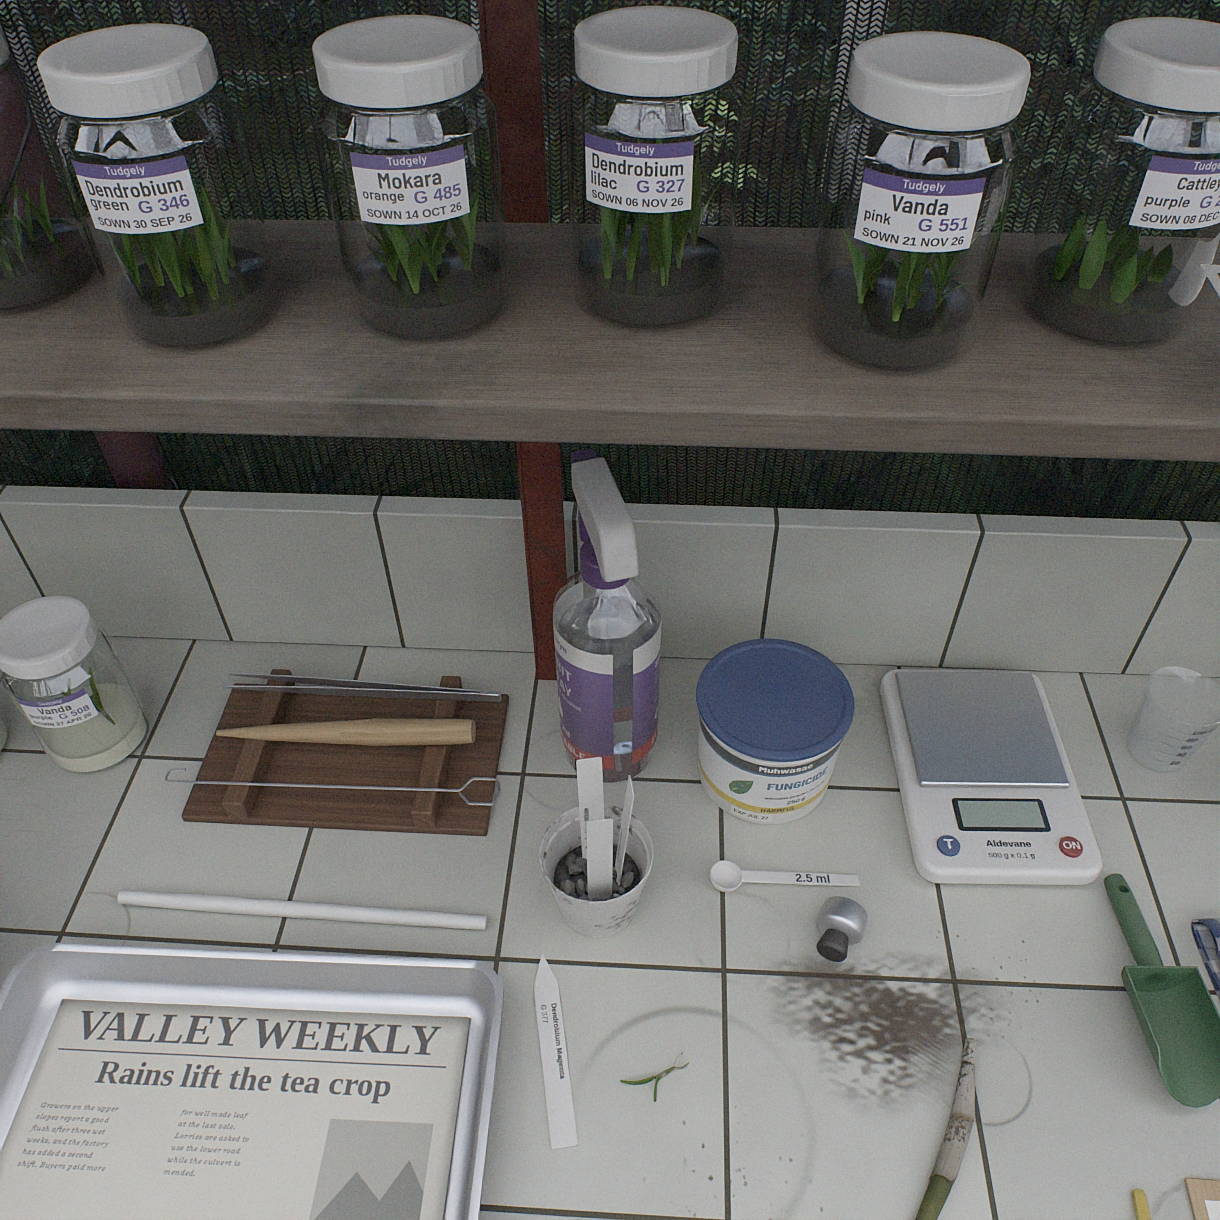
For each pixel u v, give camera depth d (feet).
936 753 2.585
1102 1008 2.223
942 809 2.497
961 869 2.385
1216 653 2.800
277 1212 1.948
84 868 2.488
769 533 2.597
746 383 1.565
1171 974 2.200
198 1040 2.179
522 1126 2.070
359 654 2.966
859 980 2.273
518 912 2.399
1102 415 1.500
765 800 2.472
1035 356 1.611
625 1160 2.023
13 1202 1.962
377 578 2.789
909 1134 2.050
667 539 2.631
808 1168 2.009
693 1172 2.005
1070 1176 1.991
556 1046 2.176
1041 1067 2.138
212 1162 2.011
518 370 1.596
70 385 1.583
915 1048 2.168
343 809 2.569
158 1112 2.077
